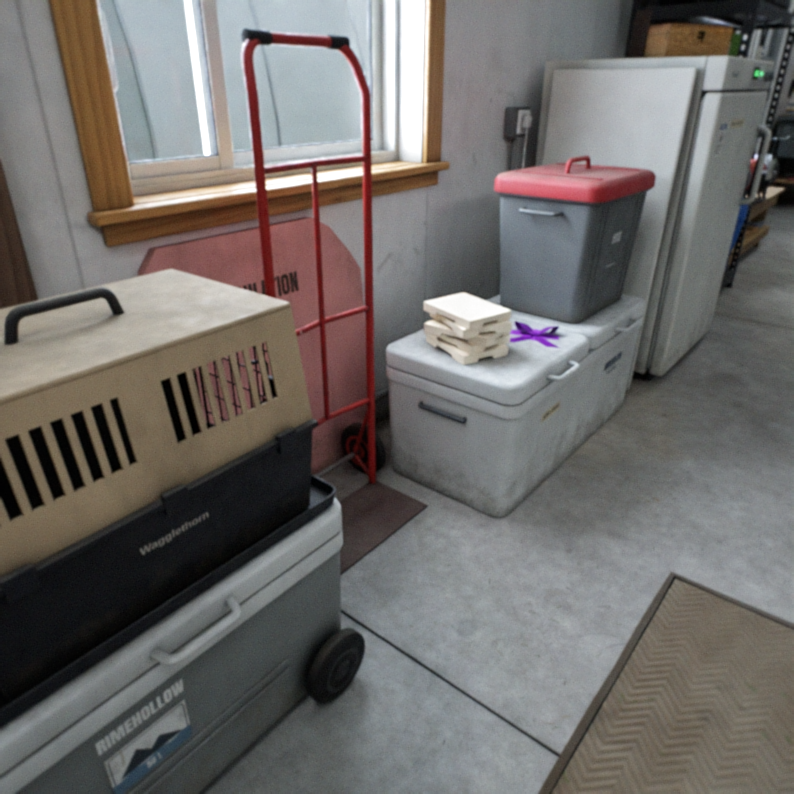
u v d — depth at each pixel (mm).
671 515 1776
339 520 1131
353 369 1980
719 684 1264
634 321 2083
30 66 1120
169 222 1401
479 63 2146
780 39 5344
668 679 1275
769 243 4830
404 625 1415
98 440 749
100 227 1300
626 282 2366
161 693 911
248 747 1155
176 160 1504
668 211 2259
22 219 1181
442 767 1120
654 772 1103
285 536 1051
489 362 1693
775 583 1533
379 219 1975
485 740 1167
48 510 715
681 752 1136
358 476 1956
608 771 1104
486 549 1647
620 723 1187
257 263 1601
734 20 3129
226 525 952
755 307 3439
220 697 1022
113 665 825
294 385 980
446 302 1757
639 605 1469
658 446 2116
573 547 1654
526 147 2553
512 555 1626
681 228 2251
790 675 1284
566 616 1439
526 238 1944
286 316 949
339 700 1243
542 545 1661
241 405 906
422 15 1869
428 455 1840
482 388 1610
